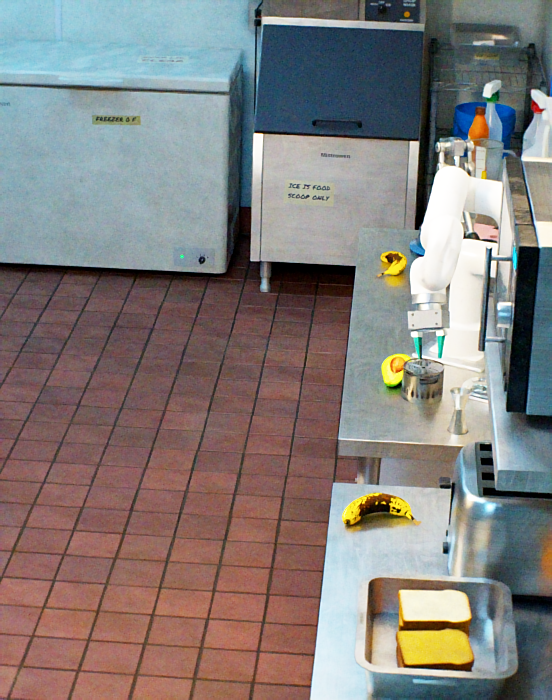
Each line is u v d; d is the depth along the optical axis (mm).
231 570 5030
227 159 7115
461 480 3160
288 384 6314
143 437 5856
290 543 5194
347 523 3379
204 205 7176
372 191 6969
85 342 6634
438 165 4559
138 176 7152
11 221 7261
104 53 7358
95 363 6444
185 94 7015
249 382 6321
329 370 6448
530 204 2918
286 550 5152
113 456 5712
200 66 7175
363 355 4256
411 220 7000
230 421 5999
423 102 7649
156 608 4816
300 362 6512
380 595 3075
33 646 4610
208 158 7104
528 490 2658
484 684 2794
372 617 3057
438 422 3899
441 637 2895
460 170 3960
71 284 7227
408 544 3320
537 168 3115
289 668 4551
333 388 6292
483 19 7499
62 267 7420
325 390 6273
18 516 5298
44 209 7232
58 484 5509
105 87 7032
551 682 2880
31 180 7191
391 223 7011
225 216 7198
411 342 4346
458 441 3808
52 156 7148
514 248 2791
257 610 4824
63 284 7224
